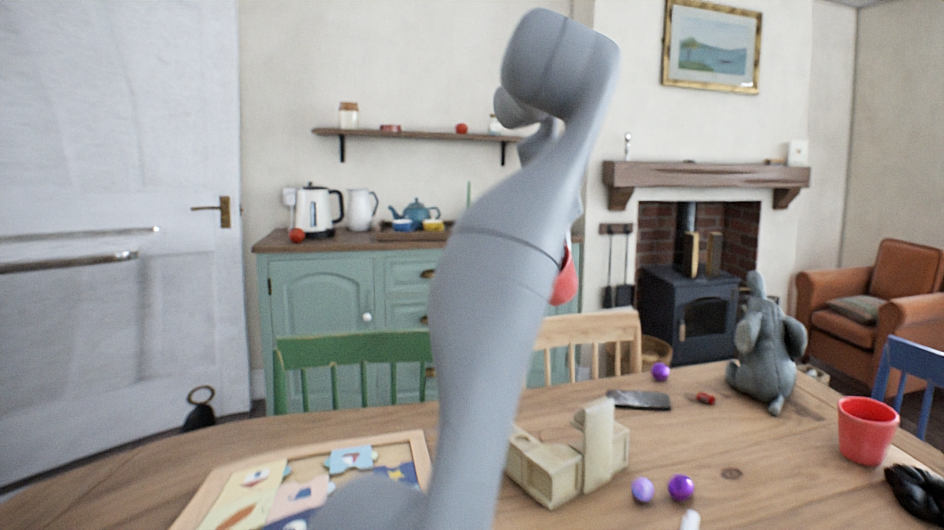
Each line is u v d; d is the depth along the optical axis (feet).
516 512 2.467
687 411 3.565
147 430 7.014
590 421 2.612
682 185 8.349
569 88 1.465
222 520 2.347
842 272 9.888
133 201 6.601
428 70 8.263
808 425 3.380
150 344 6.898
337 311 6.788
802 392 3.880
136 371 6.877
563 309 7.984
